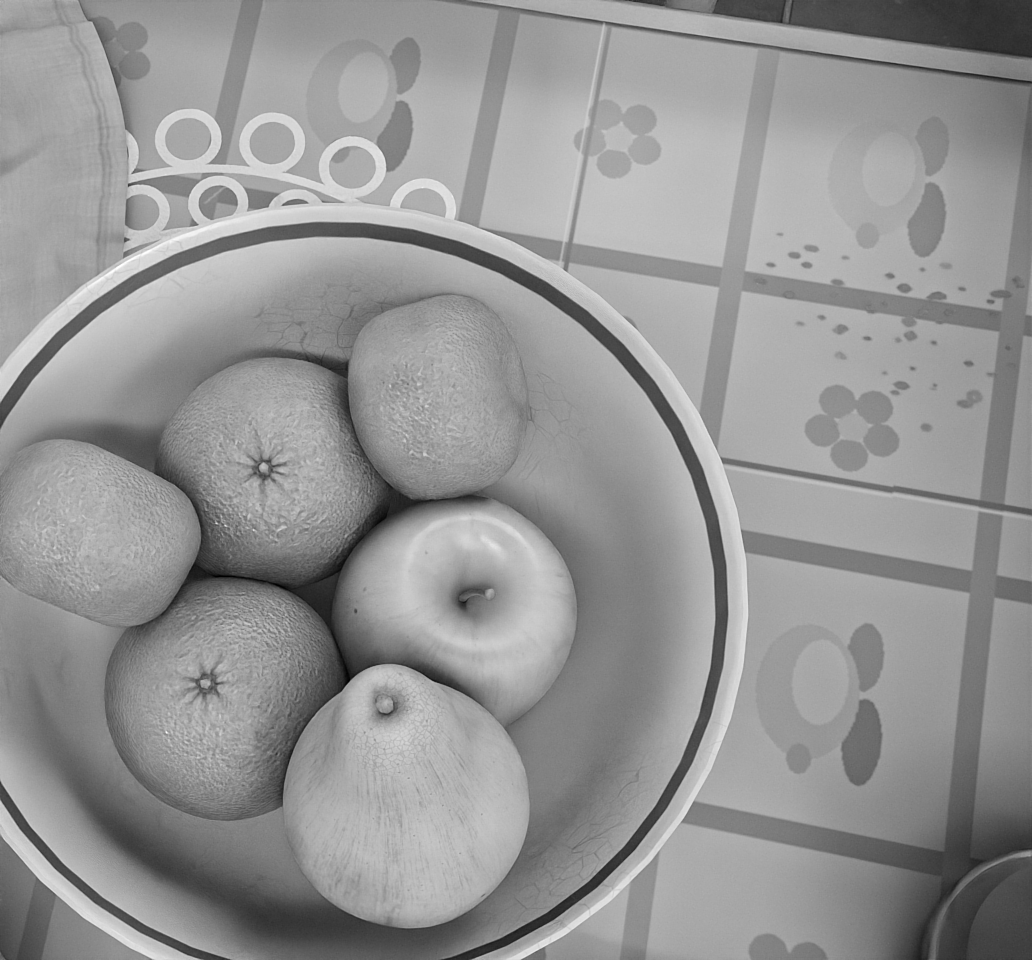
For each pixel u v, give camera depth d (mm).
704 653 478
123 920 454
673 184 618
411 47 635
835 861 555
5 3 636
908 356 599
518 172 621
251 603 479
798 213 614
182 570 470
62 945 554
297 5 641
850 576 579
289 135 627
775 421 594
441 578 483
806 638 574
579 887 459
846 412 594
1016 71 658
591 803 497
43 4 640
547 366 523
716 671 469
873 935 548
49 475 454
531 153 623
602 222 615
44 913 557
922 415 593
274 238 509
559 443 539
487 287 512
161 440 506
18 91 620
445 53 634
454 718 410
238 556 490
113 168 623
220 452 483
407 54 635
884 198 614
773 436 592
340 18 639
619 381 502
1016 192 613
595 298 491
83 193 616
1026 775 560
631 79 629
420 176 622
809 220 613
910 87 625
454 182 621
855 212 613
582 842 482
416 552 478
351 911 444
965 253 608
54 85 618
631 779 486
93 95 621
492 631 474
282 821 542
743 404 596
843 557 581
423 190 620
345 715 402
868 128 621
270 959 462
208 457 484
